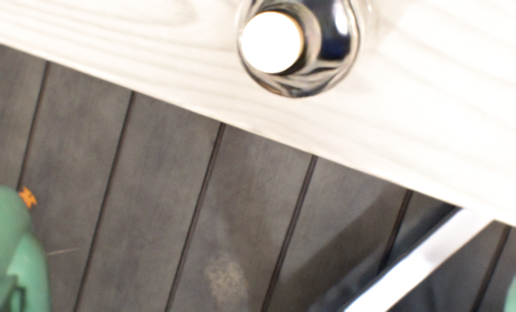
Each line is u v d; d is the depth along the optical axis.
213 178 1.304
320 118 0.328
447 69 0.314
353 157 0.329
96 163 1.344
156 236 1.345
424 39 0.314
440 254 1.103
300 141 0.332
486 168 0.318
